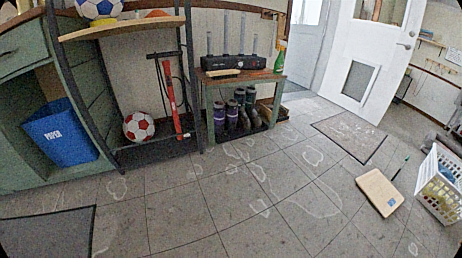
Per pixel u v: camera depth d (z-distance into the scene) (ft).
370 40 3.513
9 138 0.943
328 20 4.775
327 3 4.388
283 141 3.447
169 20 1.468
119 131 2.929
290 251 1.508
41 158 1.574
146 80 2.982
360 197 2.070
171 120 3.710
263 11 3.107
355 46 4.083
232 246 1.595
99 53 2.093
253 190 2.344
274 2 3.105
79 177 2.146
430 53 4.476
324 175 2.570
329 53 5.282
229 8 2.796
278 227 1.806
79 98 1.403
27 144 1.294
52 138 1.519
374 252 1.239
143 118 2.635
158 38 2.605
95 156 2.150
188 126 3.509
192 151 2.858
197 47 3.086
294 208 2.046
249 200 2.187
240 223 1.870
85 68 1.725
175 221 1.830
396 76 3.115
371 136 3.660
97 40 1.951
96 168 2.070
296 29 6.331
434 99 4.975
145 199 2.058
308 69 6.546
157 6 2.199
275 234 1.723
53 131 1.484
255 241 1.652
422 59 5.123
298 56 6.854
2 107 0.816
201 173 2.606
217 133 3.513
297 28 6.254
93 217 1.593
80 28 1.485
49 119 1.369
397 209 1.693
